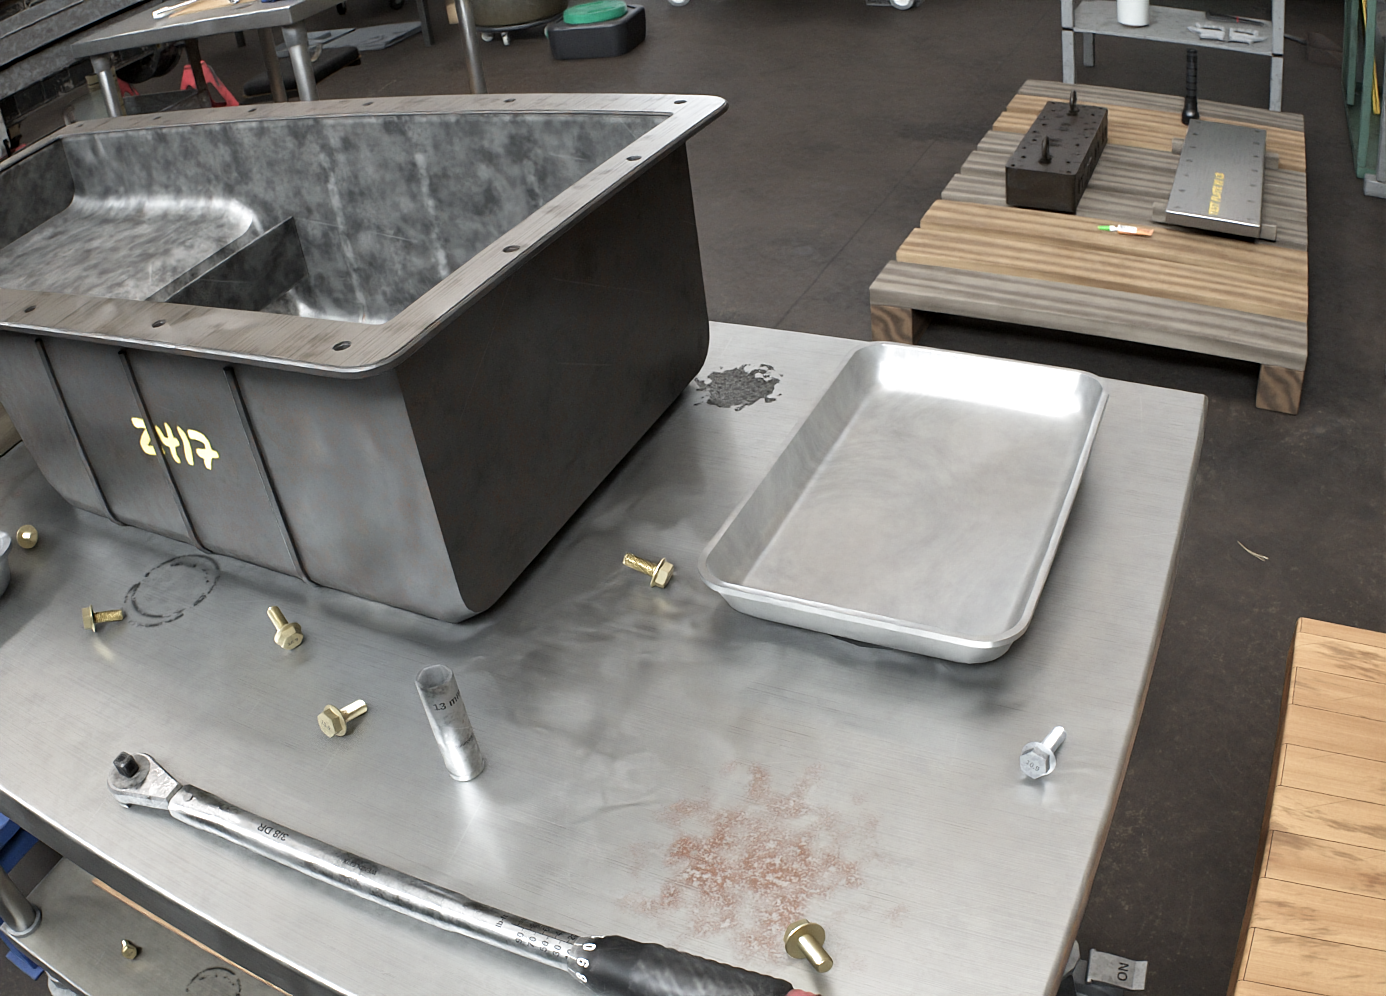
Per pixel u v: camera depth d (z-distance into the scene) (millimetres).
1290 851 669
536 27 5439
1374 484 1914
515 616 677
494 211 869
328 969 491
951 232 2599
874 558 661
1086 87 3419
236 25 2346
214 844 557
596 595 684
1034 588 582
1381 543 1785
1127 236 2507
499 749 594
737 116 3866
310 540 675
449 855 541
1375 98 3508
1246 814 1408
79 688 665
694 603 669
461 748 565
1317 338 2339
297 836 533
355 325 549
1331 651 801
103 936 1134
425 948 498
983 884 492
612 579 694
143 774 582
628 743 588
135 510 762
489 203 866
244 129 933
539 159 823
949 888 493
